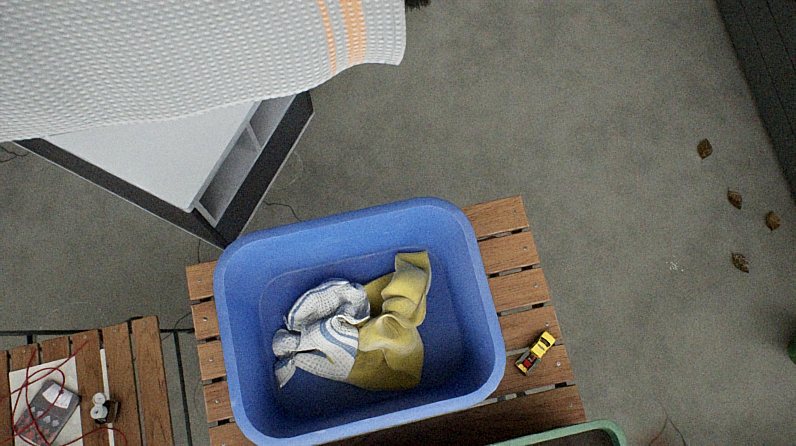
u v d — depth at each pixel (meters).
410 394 1.115
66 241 1.924
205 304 1.159
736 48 2.092
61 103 0.484
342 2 0.442
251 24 0.441
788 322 1.915
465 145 2.029
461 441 1.111
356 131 2.032
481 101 2.067
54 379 1.383
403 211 1.055
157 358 1.392
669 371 1.871
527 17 2.145
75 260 1.911
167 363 1.844
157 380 1.381
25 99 0.467
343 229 1.065
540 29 2.135
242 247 1.029
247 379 1.014
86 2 0.390
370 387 1.115
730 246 1.967
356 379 1.109
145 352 1.395
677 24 2.150
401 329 1.099
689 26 2.149
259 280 1.138
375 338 1.077
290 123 1.878
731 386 1.865
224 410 1.115
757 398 1.859
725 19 2.116
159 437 1.354
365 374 1.106
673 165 2.028
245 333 1.057
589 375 1.863
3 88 0.450
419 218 1.091
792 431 1.840
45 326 1.862
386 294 1.130
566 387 1.138
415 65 2.093
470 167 2.011
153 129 1.514
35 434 1.341
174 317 1.876
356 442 1.107
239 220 1.864
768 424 1.843
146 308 1.880
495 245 1.199
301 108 1.906
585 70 2.102
